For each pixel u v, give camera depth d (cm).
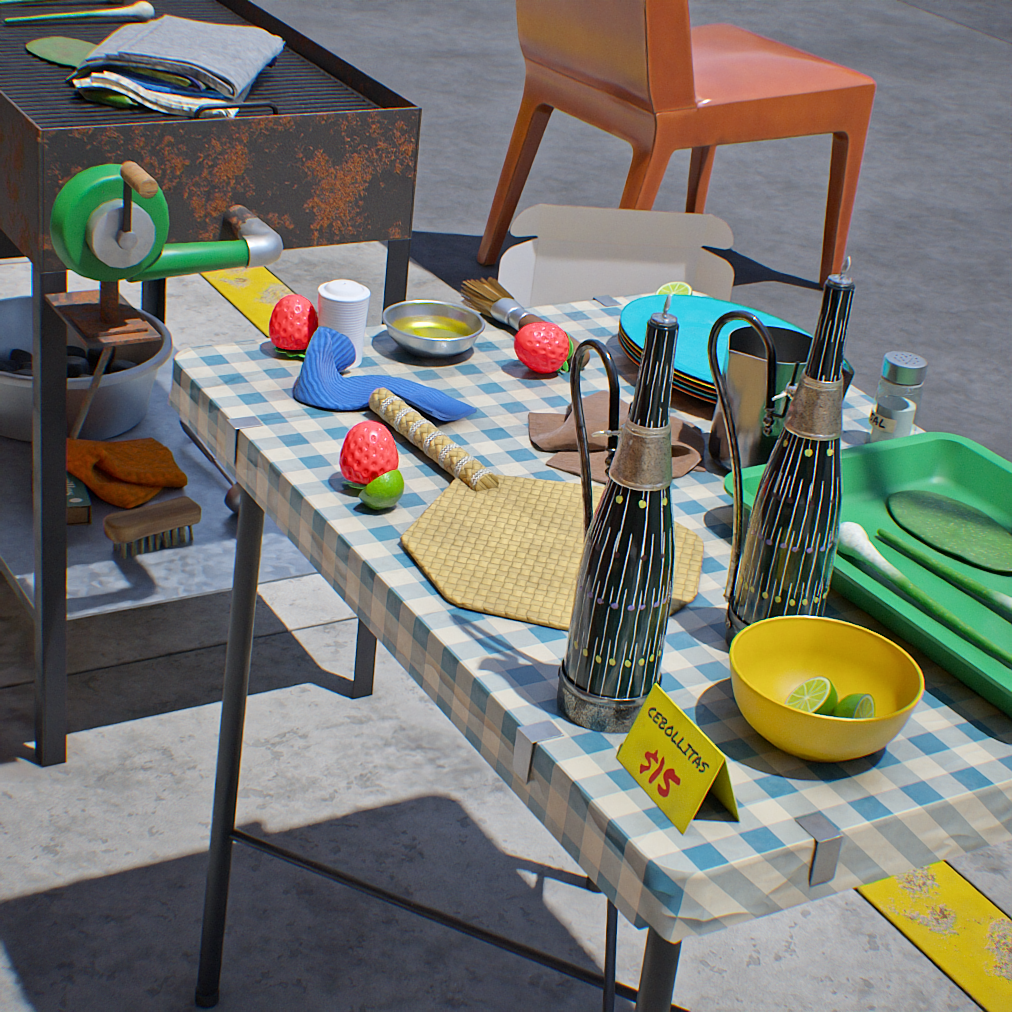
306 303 185.0
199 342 383.1
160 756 258.8
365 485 162.5
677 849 123.4
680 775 126.1
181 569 259.6
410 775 260.7
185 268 218.4
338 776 258.8
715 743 134.6
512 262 365.1
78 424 231.3
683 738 126.7
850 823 127.8
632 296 210.6
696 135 402.8
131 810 247.7
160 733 263.5
